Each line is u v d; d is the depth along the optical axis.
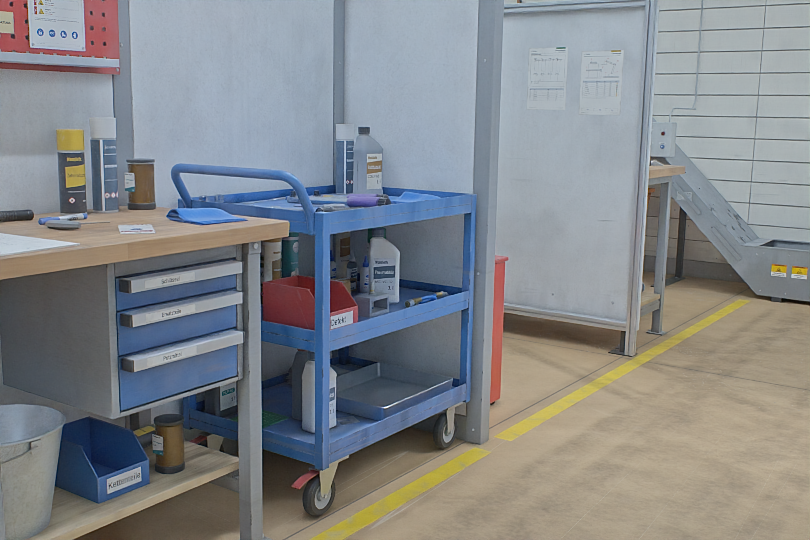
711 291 6.019
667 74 6.476
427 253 3.195
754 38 6.108
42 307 2.098
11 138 2.275
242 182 2.945
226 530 2.500
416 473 2.915
